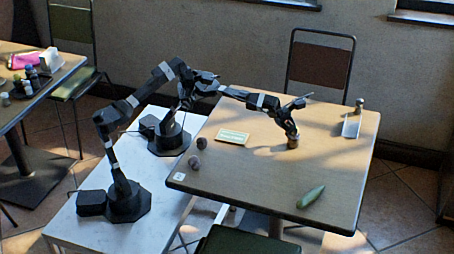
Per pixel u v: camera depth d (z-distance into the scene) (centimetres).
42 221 268.0
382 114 281.8
